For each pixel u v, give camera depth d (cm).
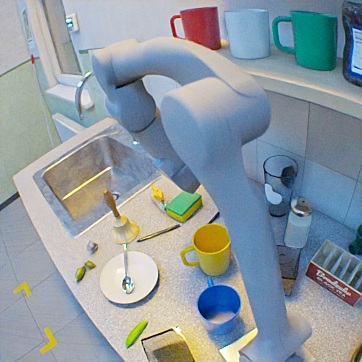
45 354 123.9
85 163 122.0
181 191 83.3
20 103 224.0
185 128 19.3
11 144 233.0
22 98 223.4
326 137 54.0
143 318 53.2
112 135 120.2
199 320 51.2
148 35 79.4
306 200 53.7
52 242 74.8
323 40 31.1
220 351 44.1
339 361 36.1
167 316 53.0
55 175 112.9
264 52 41.1
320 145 56.5
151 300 56.6
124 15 81.3
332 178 58.3
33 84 226.1
